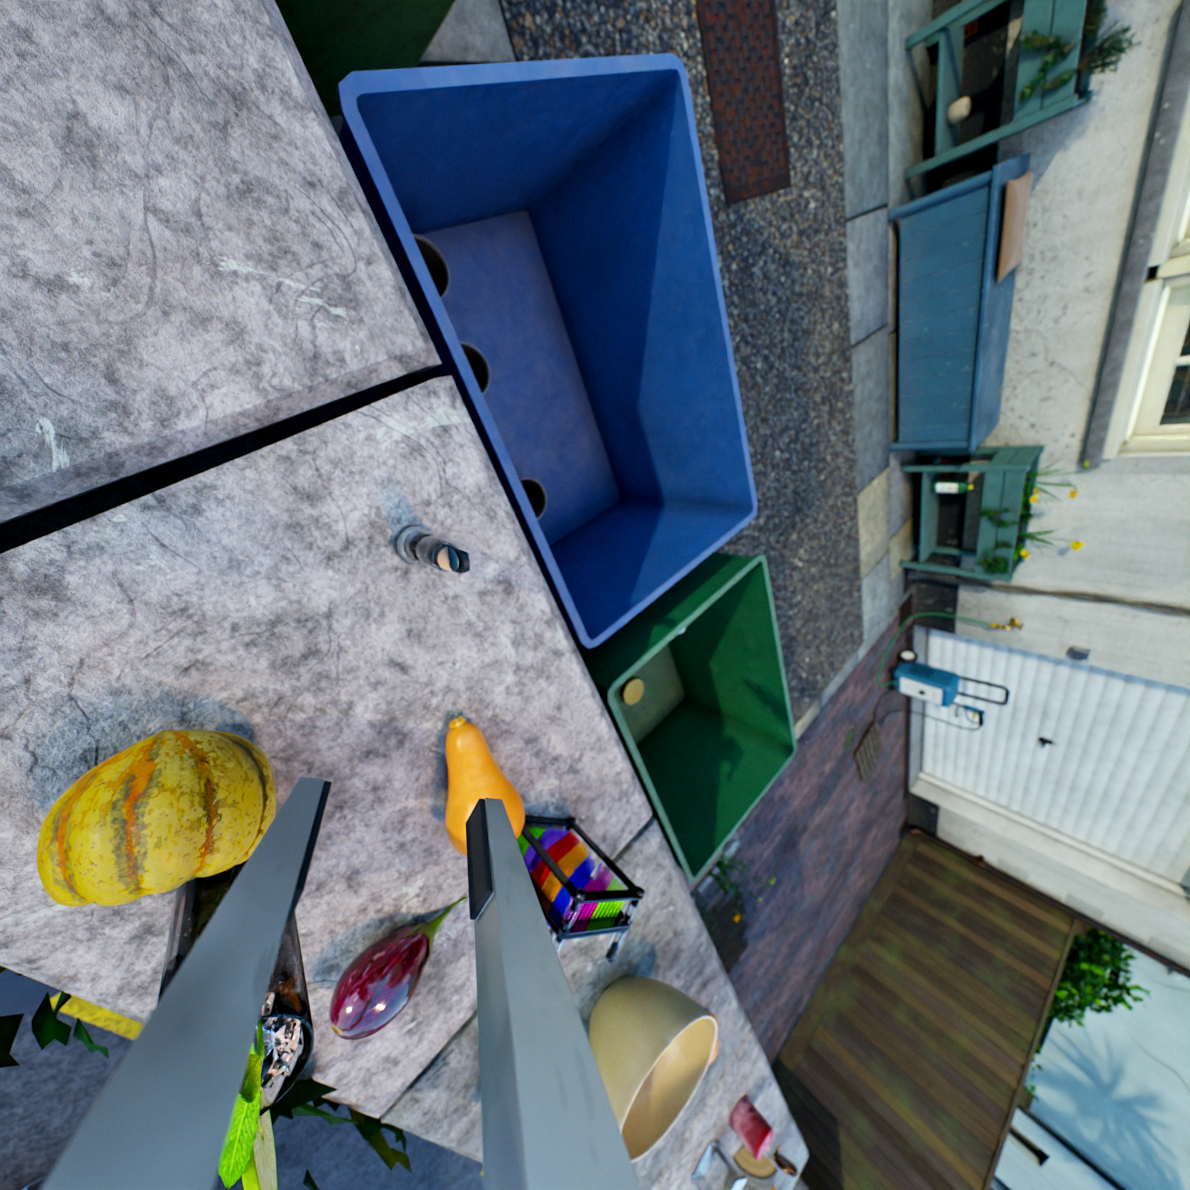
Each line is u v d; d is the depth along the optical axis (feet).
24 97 0.665
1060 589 10.194
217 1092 0.241
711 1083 3.221
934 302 7.891
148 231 0.765
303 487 0.984
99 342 0.760
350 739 1.153
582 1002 2.042
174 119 0.754
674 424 2.556
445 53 3.478
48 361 0.732
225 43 0.769
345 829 1.196
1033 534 9.758
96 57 0.695
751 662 3.279
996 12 6.745
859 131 6.718
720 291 1.981
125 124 0.725
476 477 1.205
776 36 5.381
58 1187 0.198
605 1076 1.812
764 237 6.026
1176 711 10.716
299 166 0.858
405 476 1.101
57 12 0.666
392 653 1.172
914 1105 12.886
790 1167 4.626
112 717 0.875
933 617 12.765
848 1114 13.128
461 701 1.324
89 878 0.682
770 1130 3.508
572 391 2.875
